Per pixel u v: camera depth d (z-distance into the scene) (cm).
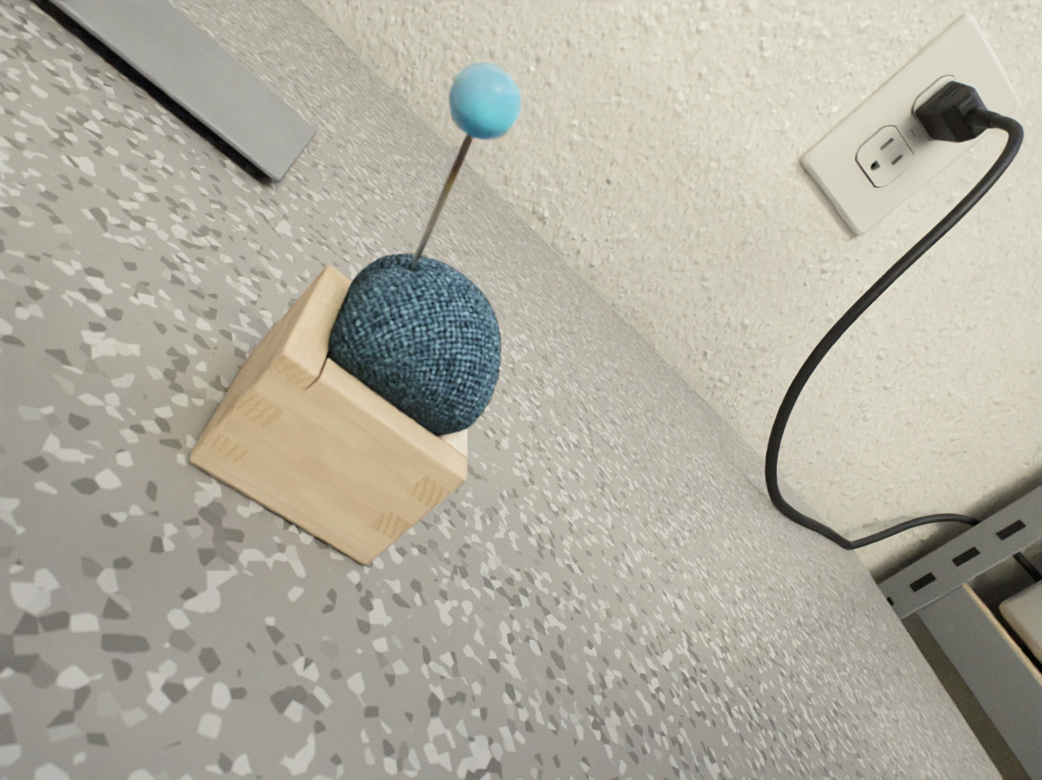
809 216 42.5
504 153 40.3
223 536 8.4
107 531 7.2
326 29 33.8
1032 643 49.6
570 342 28.5
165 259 11.2
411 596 10.3
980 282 44.9
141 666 6.6
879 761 22.2
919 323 46.4
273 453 8.6
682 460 29.5
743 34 37.2
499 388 18.8
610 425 24.7
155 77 14.3
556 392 22.4
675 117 39.4
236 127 15.8
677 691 14.7
